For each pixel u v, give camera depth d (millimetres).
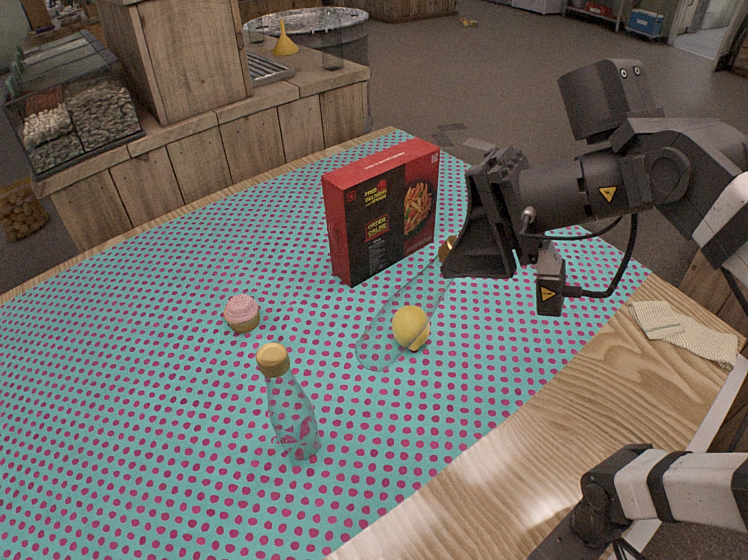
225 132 1051
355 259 768
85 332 756
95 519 506
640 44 5178
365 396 645
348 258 756
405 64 4008
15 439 589
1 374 684
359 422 615
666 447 541
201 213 1014
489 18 5790
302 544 493
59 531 488
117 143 902
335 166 1138
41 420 617
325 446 590
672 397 599
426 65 3972
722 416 564
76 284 856
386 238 791
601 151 313
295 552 486
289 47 1331
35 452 575
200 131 1006
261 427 614
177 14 827
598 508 400
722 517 261
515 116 3045
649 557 982
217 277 848
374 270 821
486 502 520
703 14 6167
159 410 636
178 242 938
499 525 496
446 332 725
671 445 542
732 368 610
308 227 950
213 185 1116
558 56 4325
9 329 767
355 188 673
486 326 730
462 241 397
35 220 2268
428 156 739
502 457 563
